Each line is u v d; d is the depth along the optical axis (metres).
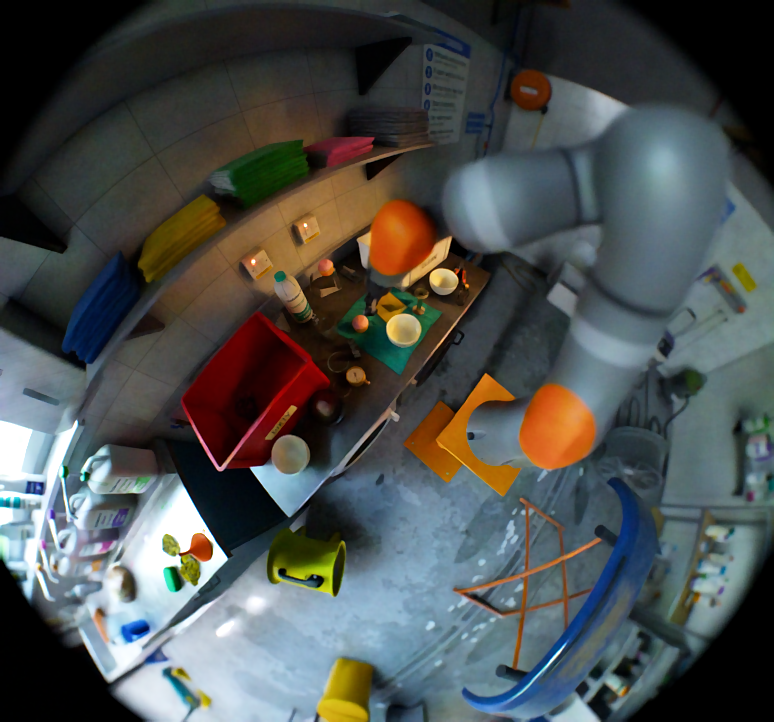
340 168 0.386
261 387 0.681
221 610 0.763
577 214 0.160
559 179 0.143
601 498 1.064
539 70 0.557
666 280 0.082
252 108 0.269
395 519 1.197
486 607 0.822
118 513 0.325
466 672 0.549
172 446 0.613
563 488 1.167
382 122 0.422
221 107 0.217
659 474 0.632
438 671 0.584
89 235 0.157
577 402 0.228
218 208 0.268
